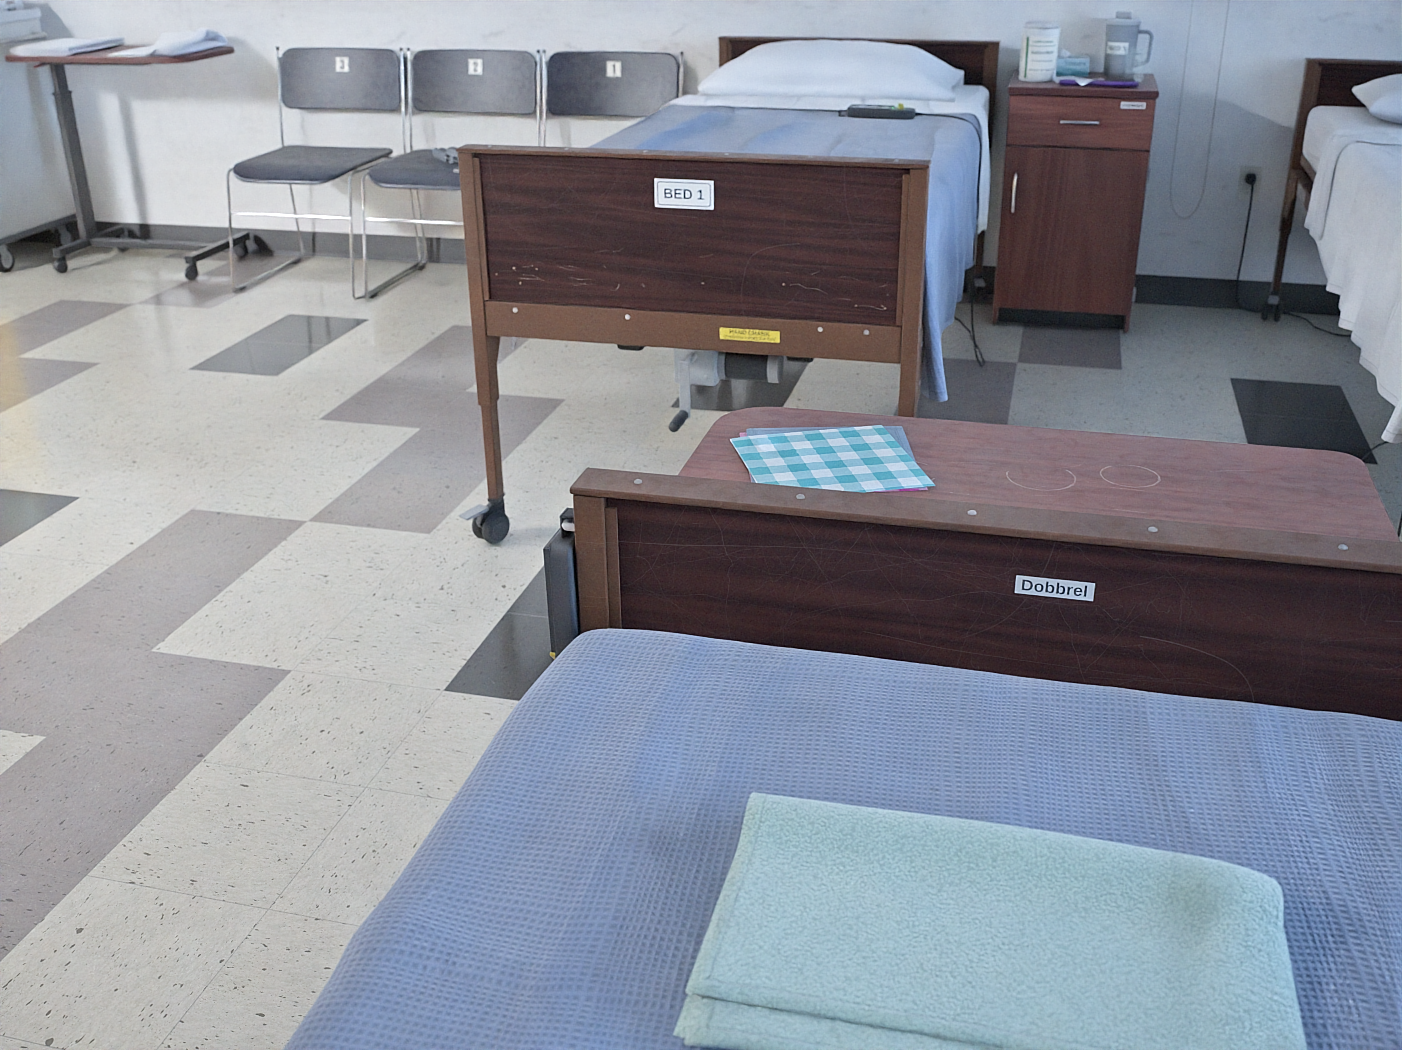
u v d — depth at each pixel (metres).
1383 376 2.819
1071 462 1.586
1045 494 1.505
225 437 3.684
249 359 4.290
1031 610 1.281
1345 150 3.546
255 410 3.871
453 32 4.969
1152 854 0.961
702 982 0.881
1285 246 4.437
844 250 2.621
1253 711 1.184
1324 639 1.221
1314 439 3.588
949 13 4.527
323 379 4.107
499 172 2.730
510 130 5.066
